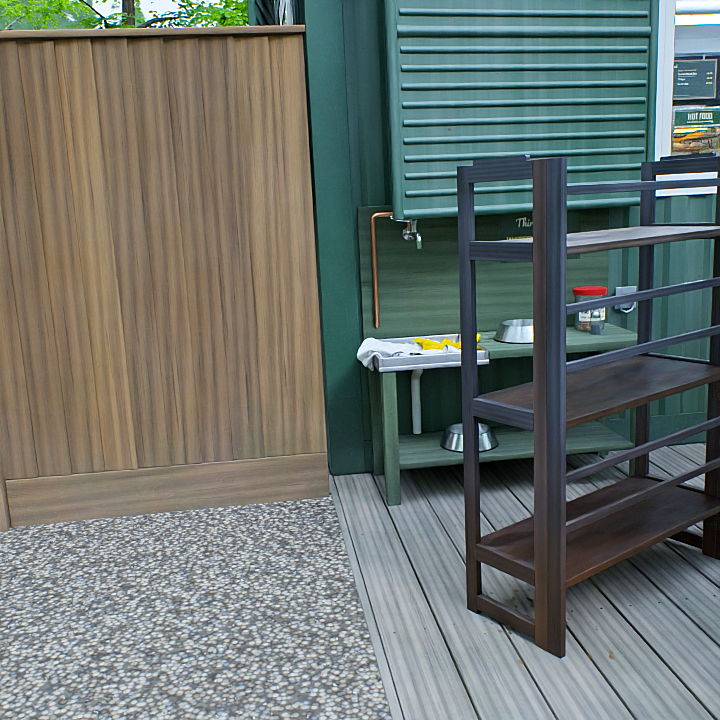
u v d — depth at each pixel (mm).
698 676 1645
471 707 1579
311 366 2643
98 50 2378
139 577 2208
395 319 2858
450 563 2195
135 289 2522
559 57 2630
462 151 2599
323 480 2720
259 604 2026
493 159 1653
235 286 2561
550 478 1667
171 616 1989
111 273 2499
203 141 2459
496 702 1590
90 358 2540
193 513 2648
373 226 2764
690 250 2978
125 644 1872
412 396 2894
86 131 2413
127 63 2388
